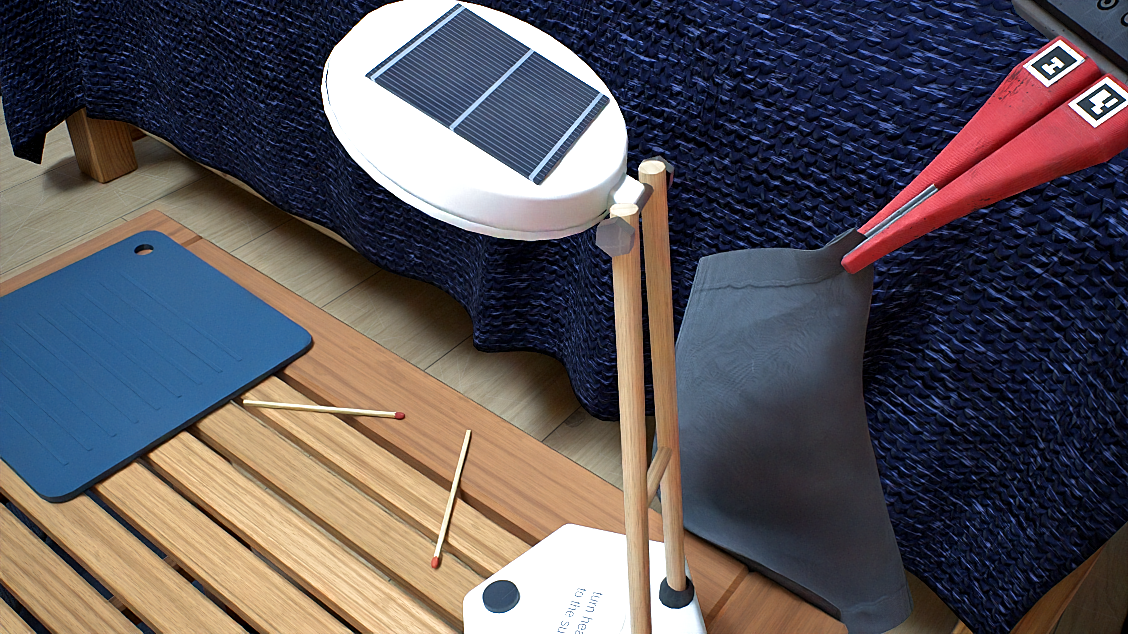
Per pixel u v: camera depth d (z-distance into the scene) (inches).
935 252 28.37
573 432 47.27
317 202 46.97
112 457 21.20
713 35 30.35
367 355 24.41
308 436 22.30
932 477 32.45
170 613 18.66
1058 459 29.09
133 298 25.24
